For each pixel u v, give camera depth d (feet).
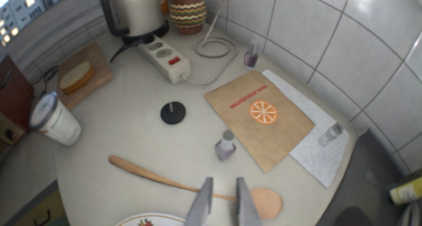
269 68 1.210
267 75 1.146
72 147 0.808
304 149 0.792
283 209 0.620
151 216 0.563
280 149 0.800
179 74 1.071
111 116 0.956
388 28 0.363
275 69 1.204
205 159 0.795
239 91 1.001
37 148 0.769
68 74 1.051
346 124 0.880
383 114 0.600
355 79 0.721
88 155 0.785
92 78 1.115
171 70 1.005
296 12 0.839
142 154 0.808
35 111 0.585
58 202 0.852
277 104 0.974
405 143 0.452
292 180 0.704
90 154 0.790
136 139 0.861
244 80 1.054
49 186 0.629
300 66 1.076
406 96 0.398
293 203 0.631
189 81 1.057
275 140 0.832
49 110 0.587
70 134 0.768
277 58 1.225
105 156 0.790
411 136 0.397
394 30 0.332
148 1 1.196
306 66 1.028
